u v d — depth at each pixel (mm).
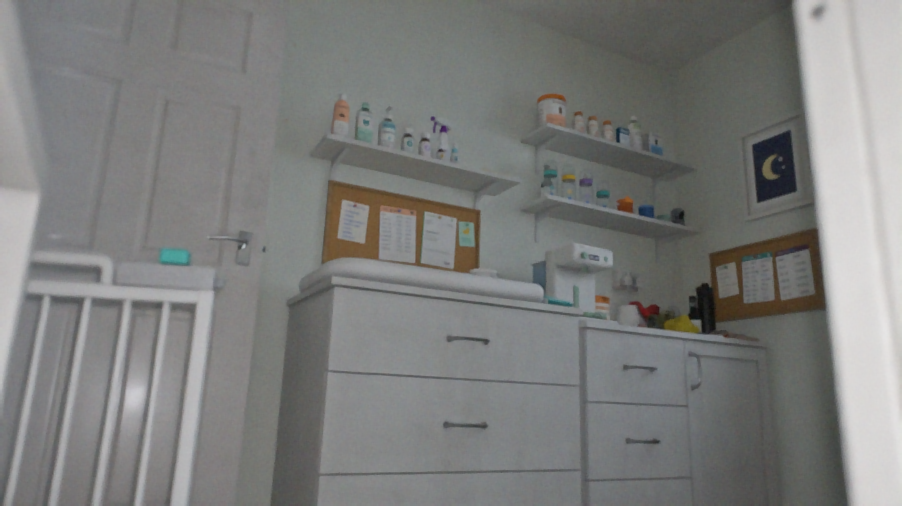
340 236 2310
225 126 2059
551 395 2019
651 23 2988
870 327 434
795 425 2527
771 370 2652
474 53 2798
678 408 2340
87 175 1848
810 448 2461
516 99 2862
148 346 1828
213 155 2022
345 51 2489
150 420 984
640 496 2173
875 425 423
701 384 2433
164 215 1920
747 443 2490
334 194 2332
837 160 472
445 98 2675
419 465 1760
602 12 2918
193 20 2083
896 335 426
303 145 2326
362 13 2561
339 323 1731
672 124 3346
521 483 1904
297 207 2268
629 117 3197
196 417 993
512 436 1921
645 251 3063
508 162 2768
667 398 2323
